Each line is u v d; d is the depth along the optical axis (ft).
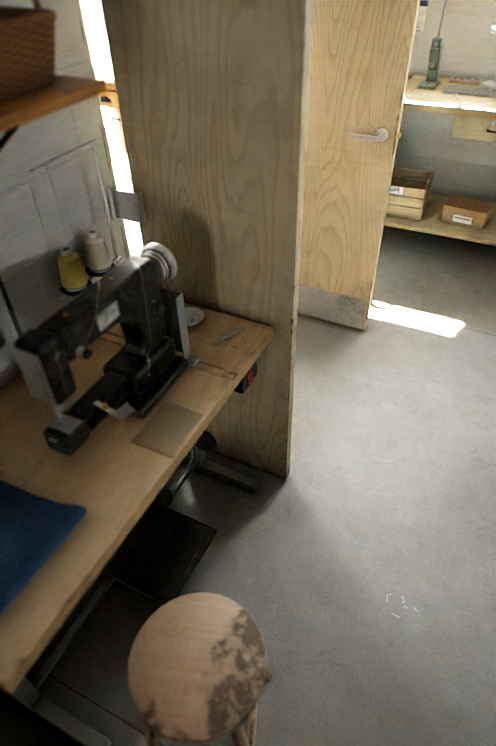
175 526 5.942
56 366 3.339
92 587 5.789
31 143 4.139
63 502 3.674
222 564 5.958
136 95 4.331
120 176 13.480
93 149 4.520
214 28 3.728
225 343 4.983
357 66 6.650
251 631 3.813
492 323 9.258
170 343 4.502
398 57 6.389
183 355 4.692
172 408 4.345
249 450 6.740
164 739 4.710
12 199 4.126
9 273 4.303
